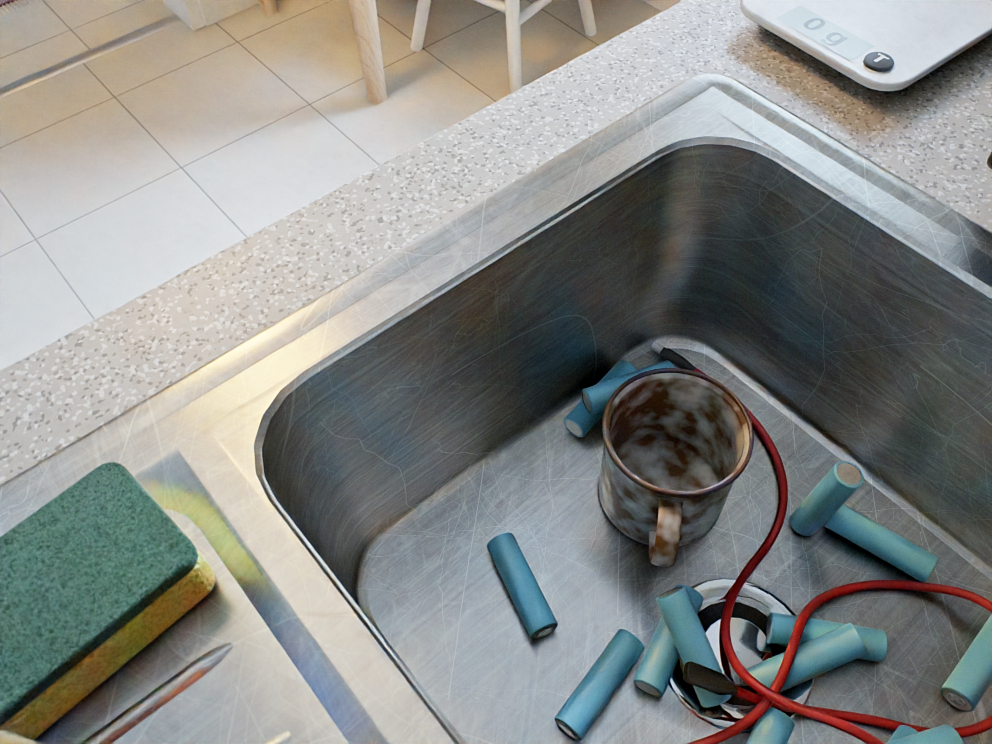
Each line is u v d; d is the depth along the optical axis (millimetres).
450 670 506
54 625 321
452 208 489
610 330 600
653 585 534
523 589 515
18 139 1946
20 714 311
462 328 483
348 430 469
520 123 532
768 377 608
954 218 471
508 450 592
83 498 351
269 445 410
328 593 355
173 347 434
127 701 337
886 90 523
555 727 487
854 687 496
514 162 511
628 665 492
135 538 341
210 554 373
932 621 518
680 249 581
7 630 320
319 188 1833
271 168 1873
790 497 568
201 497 383
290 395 419
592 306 564
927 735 448
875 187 489
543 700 495
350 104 1997
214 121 1970
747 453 496
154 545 339
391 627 522
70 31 2191
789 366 586
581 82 554
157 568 333
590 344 593
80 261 1721
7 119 1989
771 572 538
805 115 531
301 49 2127
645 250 566
